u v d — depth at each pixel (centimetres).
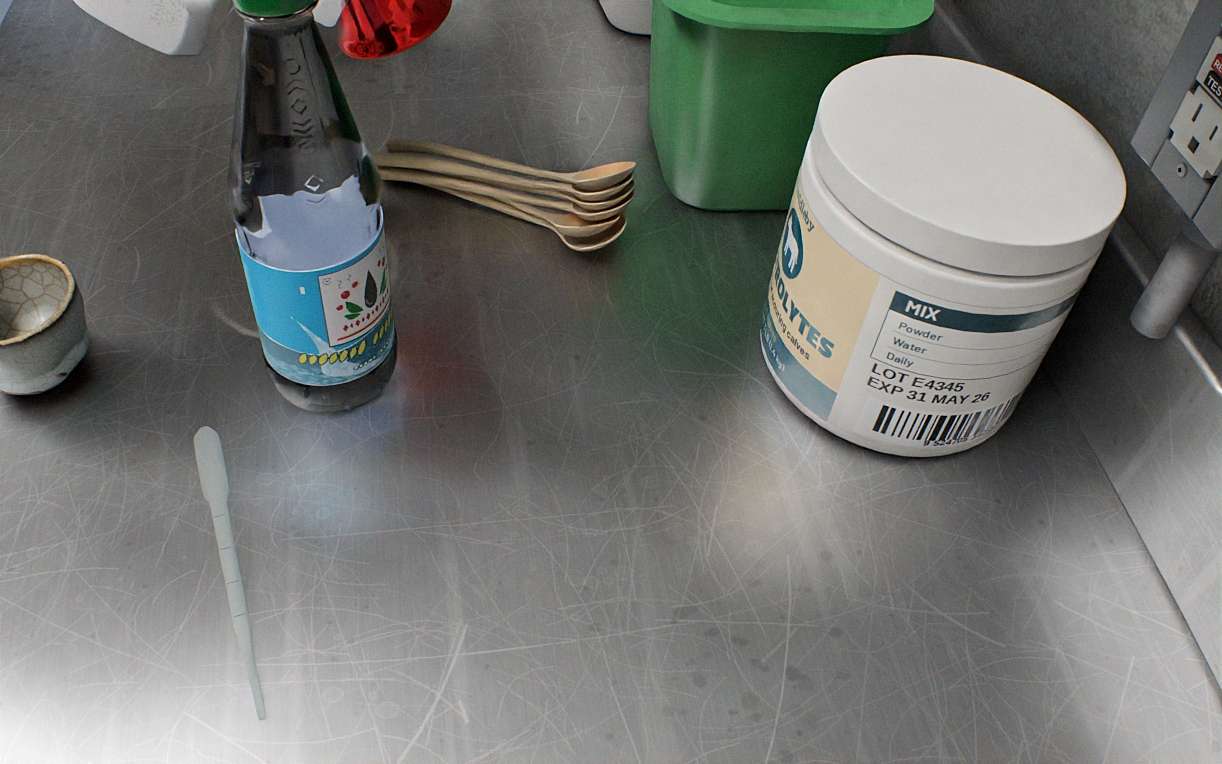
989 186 43.5
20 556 43.7
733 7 52.2
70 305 47.7
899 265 43.6
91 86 68.8
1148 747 42.1
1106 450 52.1
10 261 49.3
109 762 38.0
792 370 52.3
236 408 50.7
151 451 48.4
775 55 54.9
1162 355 47.2
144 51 72.2
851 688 43.3
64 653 40.9
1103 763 41.5
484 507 48.0
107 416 49.5
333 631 43.0
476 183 61.4
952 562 48.1
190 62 71.5
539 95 71.6
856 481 50.9
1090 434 53.4
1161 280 44.9
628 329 56.7
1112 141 52.7
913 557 48.1
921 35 67.9
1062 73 56.4
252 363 52.8
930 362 46.5
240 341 53.7
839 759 41.0
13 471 46.7
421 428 50.9
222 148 64.9
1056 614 46.5
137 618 42.4
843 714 42.4
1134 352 49.3
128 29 42.5
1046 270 42.5
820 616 45.6
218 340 53.6
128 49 72.3
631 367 54.8
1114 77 51.9
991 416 50.5
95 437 48.6
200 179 62.6
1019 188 43.6
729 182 62.1
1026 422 54.6
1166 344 46.8
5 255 56.7
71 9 75.9
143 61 71.3
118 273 56.4
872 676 43.7
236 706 40.3
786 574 46.9
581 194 58.4
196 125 66.4
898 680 43.7
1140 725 42.8
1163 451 47.6
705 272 60.5
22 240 57.6
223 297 55.8
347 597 44.2
